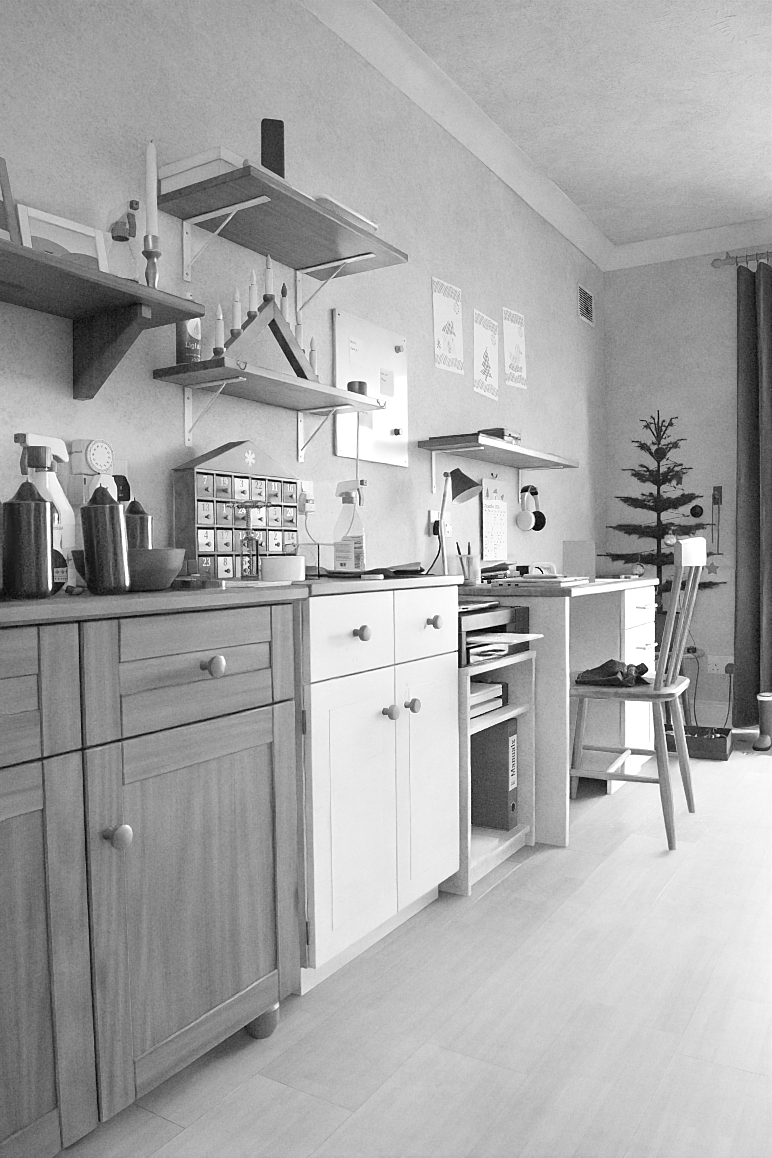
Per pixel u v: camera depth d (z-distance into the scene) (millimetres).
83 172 1593
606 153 3217
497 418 3219
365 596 1717
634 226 3959
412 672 1880
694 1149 1164
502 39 2476
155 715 1211
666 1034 1464
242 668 1378
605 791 3015
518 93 2783
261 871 1419
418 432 2703
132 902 1180
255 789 1406
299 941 1594
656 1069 1361
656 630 3811
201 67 1858
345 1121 1247
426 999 1605
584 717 2855
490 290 3164
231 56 1941
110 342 1523
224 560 1792
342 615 1648
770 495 3818
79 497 1548
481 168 3098
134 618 1178
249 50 1995
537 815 2489
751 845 2419
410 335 2657
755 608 3922
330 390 1949
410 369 2658
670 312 4172
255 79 2015
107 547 1154
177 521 1744
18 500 1050
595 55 2557
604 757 2970
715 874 2206
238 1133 1219
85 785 1109
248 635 1383
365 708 1716
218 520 1776
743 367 3837
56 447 1385
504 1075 1357
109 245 1650
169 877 1240
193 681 1279
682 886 2132
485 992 1628
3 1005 1004
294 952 1488
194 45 1838
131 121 1691
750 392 3872
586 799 2921
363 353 2406
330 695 1615
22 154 1479
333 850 1623
